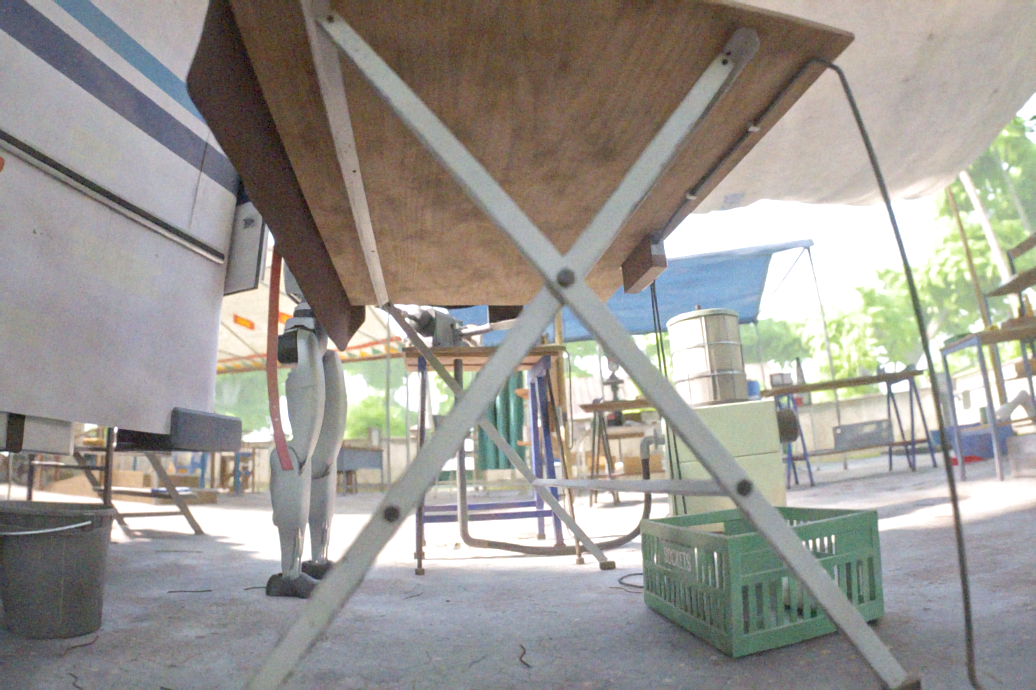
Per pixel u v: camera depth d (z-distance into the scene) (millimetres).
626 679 673
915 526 1455
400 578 1497
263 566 1615
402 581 1452
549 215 1160
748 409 1884
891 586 901
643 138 887
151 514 2075
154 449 1656
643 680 663
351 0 565
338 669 733
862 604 733
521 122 833
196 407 1456
